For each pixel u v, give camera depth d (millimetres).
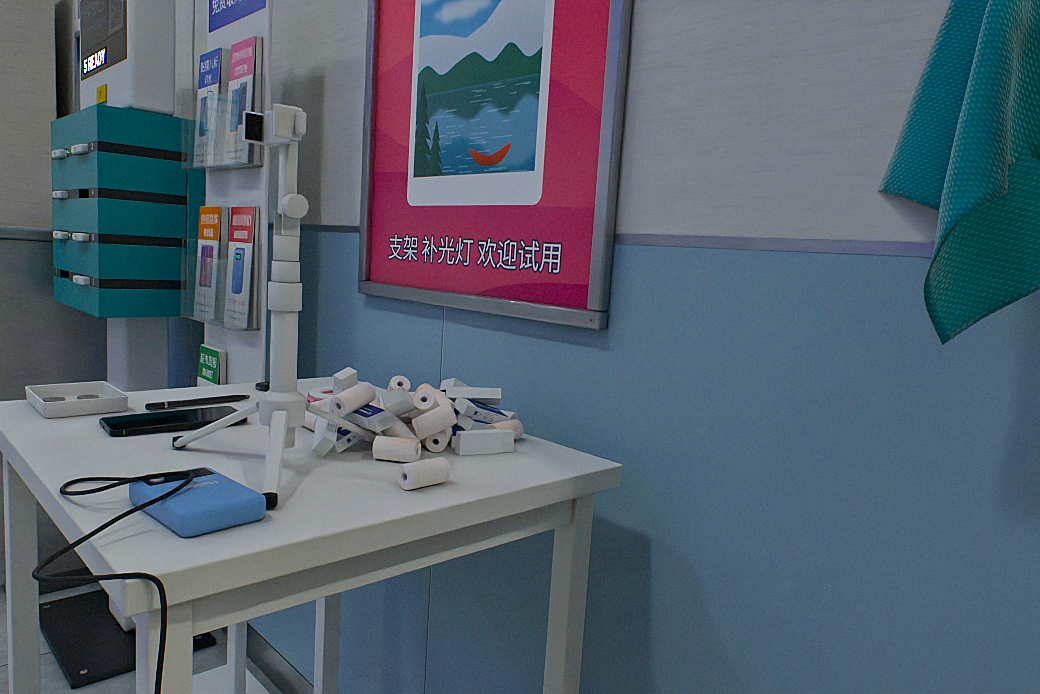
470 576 1089
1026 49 518
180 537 538
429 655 1174
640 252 838
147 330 1675
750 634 756
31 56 2522
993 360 588
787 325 713
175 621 511
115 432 785
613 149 843
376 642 1289
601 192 855
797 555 716
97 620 1787
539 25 932
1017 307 575
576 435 922
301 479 686
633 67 836
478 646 1082
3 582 1861
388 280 1206
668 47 801
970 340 600
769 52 717
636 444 854
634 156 840
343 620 1371
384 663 1273
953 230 535
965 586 610
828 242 680
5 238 1765
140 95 1483
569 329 923
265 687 1590
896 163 629
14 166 2531
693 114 782
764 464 737
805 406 704
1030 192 528
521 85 961
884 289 647
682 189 795
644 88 826
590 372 901
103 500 602
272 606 566
